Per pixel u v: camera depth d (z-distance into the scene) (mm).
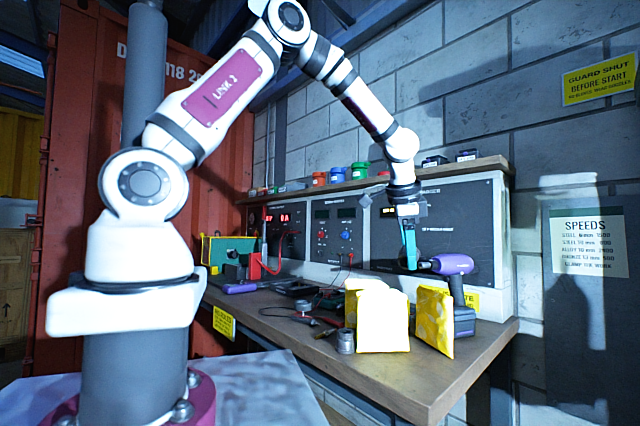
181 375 287
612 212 726
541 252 838
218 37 3210
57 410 275
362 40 1409
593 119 767
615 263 718
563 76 818
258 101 2136
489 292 814
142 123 369
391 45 1299
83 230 1560
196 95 303
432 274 945
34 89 8248
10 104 9612
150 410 254
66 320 225
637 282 688
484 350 599
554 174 824
